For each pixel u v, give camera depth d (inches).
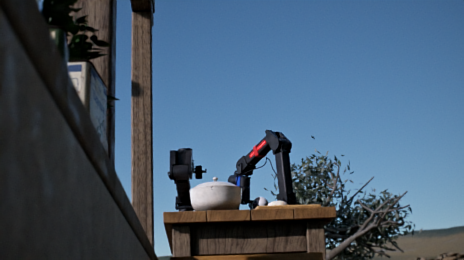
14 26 16.14
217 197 100.08
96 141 30.49
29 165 16.95
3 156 14.45
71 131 23.89
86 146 27.62
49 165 19.54
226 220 96.19
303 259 64.15
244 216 96.46
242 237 97.91
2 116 14.45
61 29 34.63
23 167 16.29
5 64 14.78
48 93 19.82
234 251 97.28
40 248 17.88
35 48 18.00
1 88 14.41
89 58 47.65
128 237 46.09
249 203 130.36
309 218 96.94
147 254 71.38
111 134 67.58
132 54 161.67
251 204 131.18
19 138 15.96
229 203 100.67
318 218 97.31
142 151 154.91
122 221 42.05
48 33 19.77
